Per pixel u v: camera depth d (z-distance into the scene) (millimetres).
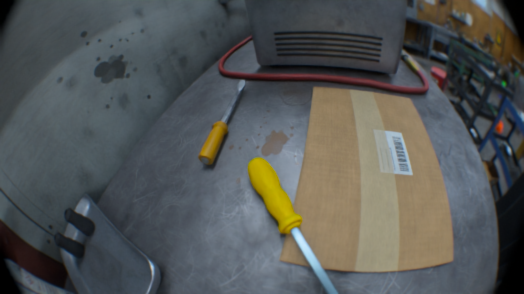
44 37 72
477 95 683
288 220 137
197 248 156
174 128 316
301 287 115
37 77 85
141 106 315
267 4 288
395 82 300
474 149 134
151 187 224
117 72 241
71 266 101
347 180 175
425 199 128
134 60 273
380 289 90
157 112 361
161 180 230
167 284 126
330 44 311
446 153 157
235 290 122
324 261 124
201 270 138
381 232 126
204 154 218
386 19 221
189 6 375
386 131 209
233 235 163
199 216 183
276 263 136
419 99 249
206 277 133
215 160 240
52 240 100
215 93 379
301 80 348
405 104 239
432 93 254
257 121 282
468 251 57
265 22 320
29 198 74
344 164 190
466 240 68
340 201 161
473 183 105
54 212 122
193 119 323
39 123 104
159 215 190
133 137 305
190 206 194
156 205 201
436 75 1240
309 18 286
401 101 247
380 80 312
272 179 172
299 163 211
